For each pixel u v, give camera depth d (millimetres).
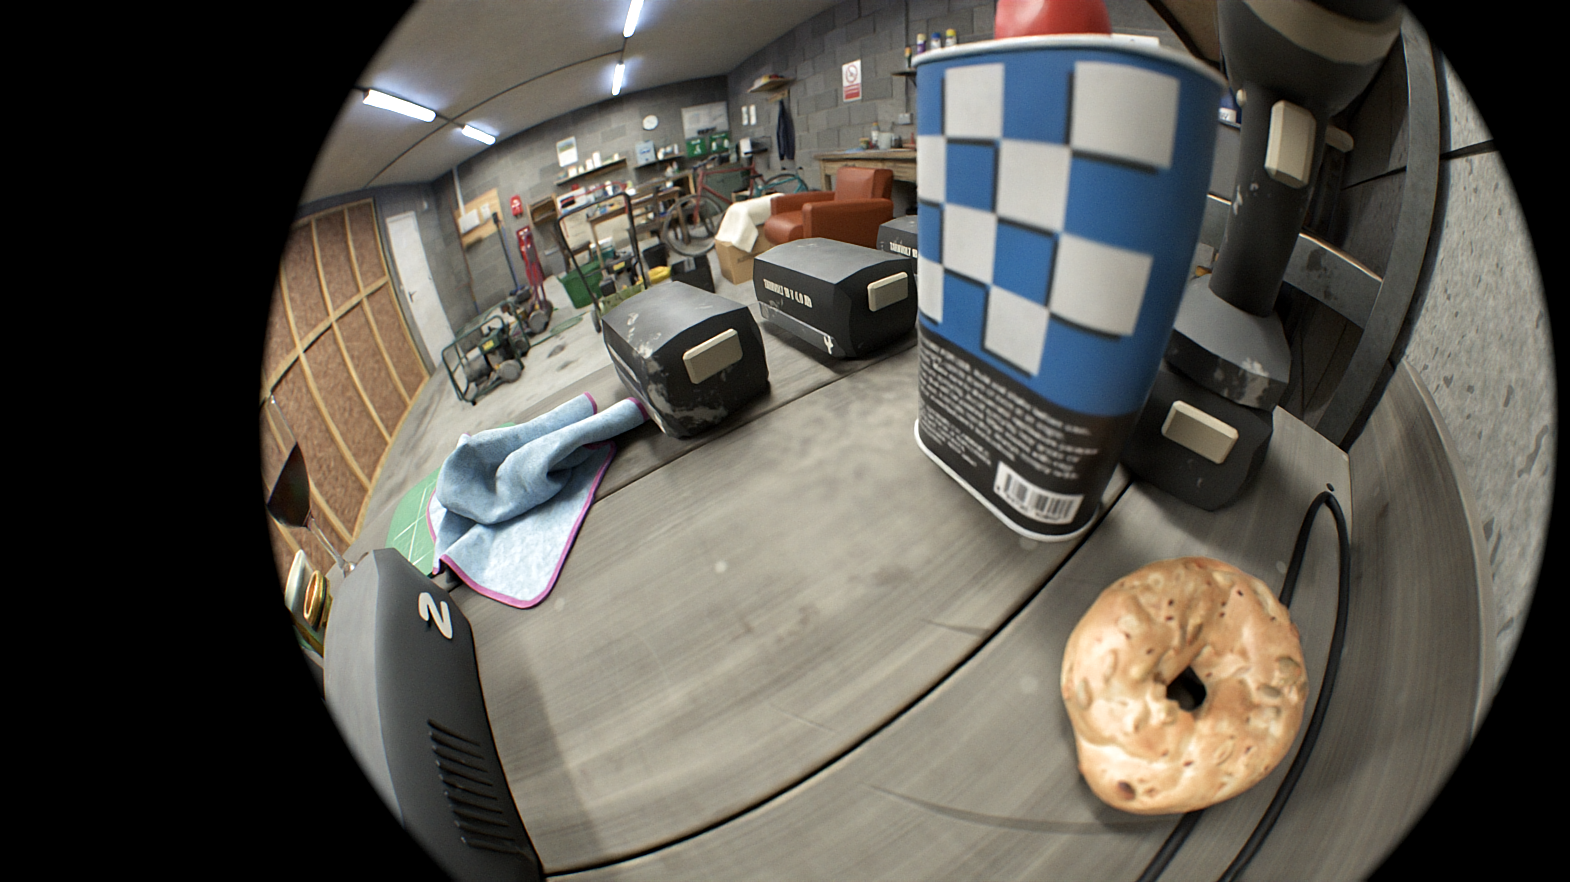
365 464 902
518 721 71
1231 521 150
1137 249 77
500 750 56
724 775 82
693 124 4686
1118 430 114
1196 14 337
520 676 87
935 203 117
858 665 116
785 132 3891
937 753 93
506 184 3045
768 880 55
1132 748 68
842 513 165
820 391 233
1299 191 82
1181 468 155
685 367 179
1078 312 94
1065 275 92
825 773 87
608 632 114
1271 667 71
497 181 2891
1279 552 132
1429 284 103
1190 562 106
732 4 1891
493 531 135
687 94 4299
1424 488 66
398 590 51
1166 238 74
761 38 3066
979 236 109
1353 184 360
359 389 888
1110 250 80
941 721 101
